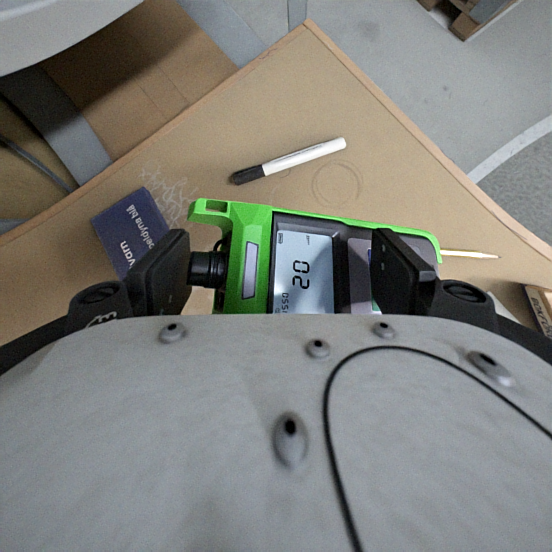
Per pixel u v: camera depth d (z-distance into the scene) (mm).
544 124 1300
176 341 53
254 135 363
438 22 1429
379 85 1381
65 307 334
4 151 628
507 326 79
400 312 97
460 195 334
